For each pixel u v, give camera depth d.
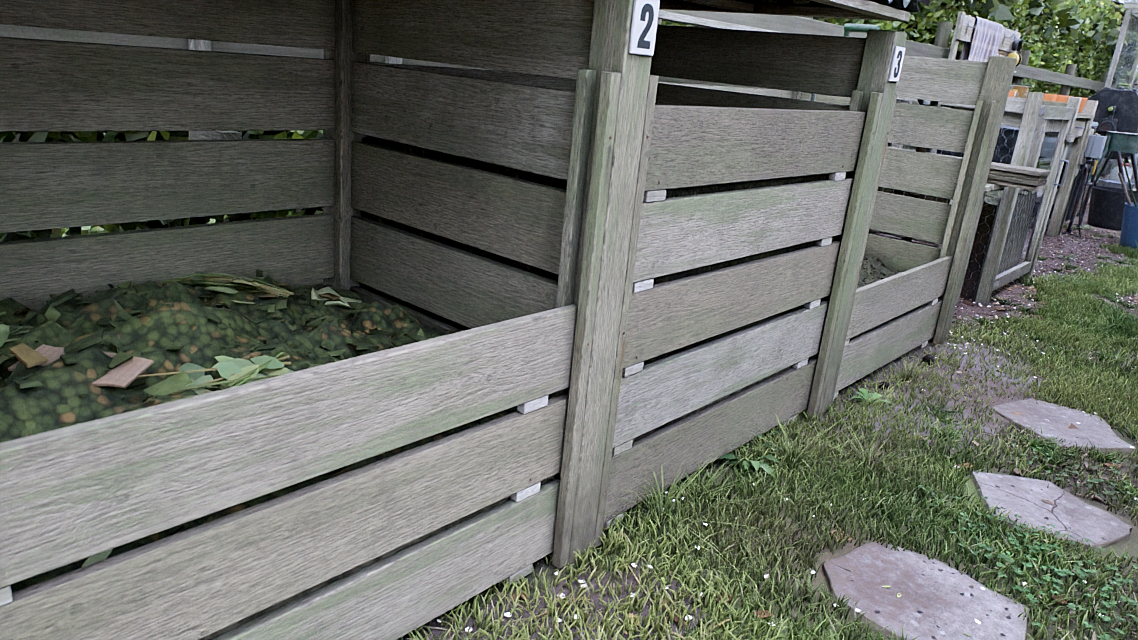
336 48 1.760
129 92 1.484
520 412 1.380
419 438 1.202
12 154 1.375
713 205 1.647
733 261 1.827
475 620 1.359
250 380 1.199
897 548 1.700
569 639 1.339
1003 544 1.790
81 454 0.841
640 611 1.413
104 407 1.111
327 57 1.787
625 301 1.459
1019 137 3.558
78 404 1.094
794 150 1.843
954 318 3.517
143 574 0.931
